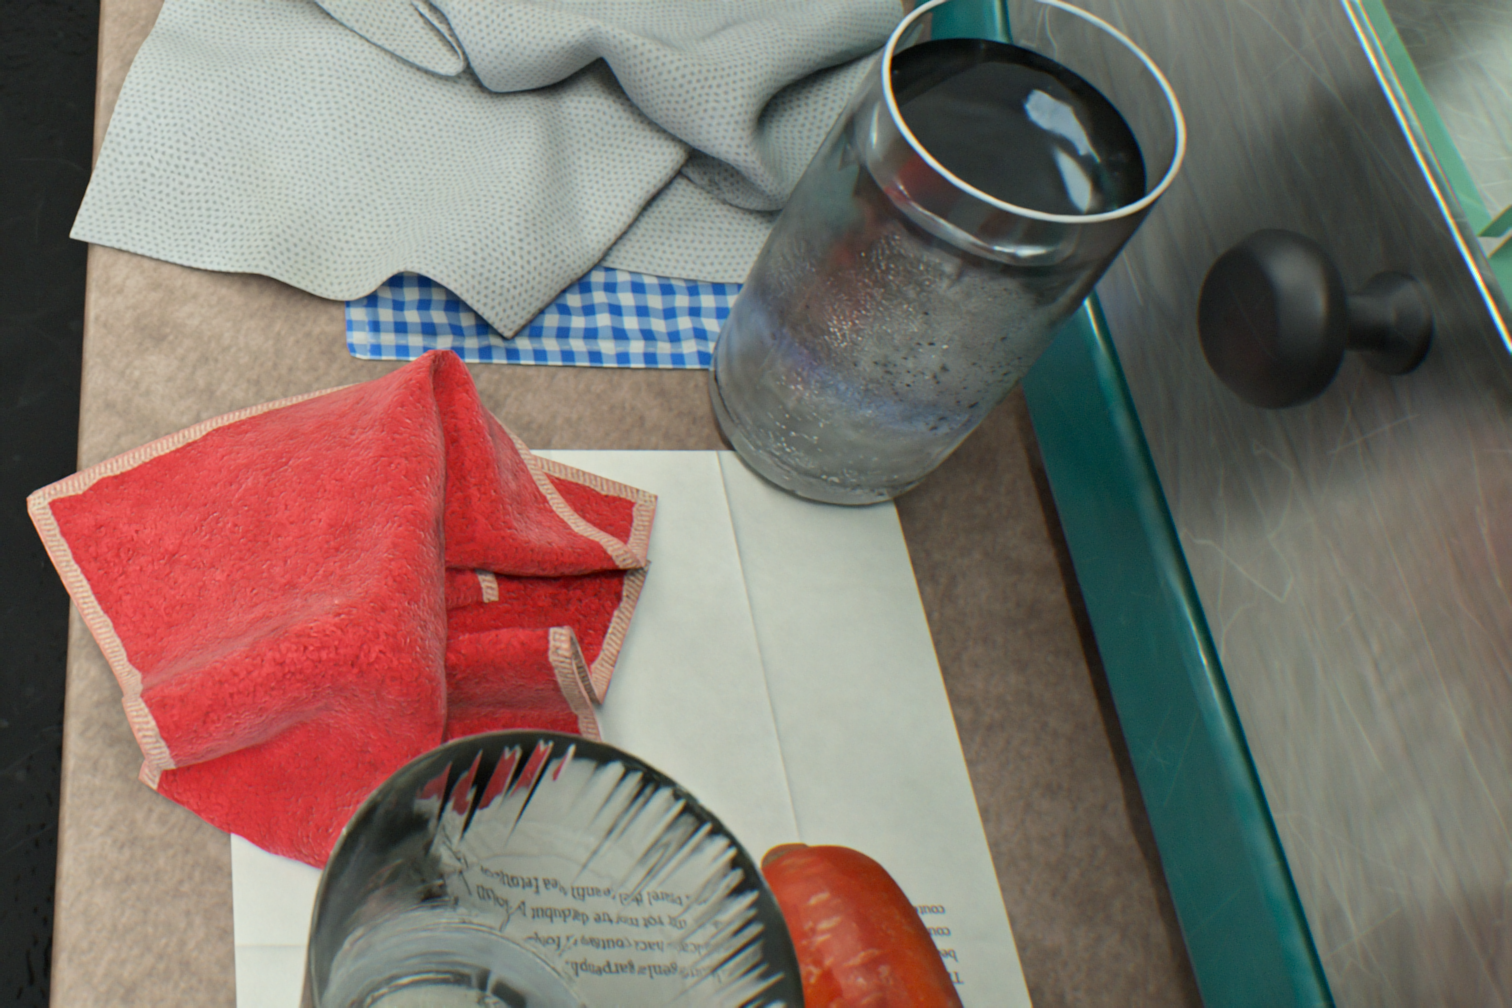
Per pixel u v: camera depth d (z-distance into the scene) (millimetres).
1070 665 460
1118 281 446
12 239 1447
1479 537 325
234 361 503
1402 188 348
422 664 409
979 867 429
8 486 1320
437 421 454
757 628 462
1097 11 461
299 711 415
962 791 440
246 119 546
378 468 444
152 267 520
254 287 517
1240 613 393
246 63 554
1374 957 348
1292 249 338
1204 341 356
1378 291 346
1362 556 355
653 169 527
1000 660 460
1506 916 316
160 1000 406
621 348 509
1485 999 320
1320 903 364
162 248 522
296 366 503
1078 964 417
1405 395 345
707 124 510
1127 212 369
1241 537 394
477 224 507
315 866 415
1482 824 322
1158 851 419
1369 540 354
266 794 426
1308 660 370
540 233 511
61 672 1240
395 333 509
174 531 464
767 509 482
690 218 534
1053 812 438
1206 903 398
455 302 516
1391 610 347
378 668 407
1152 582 424
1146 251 435
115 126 543
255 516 454
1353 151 362
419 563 423
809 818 434
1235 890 388
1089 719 452
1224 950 391
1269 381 339
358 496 443
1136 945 420
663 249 528
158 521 468
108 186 534
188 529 463
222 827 426
